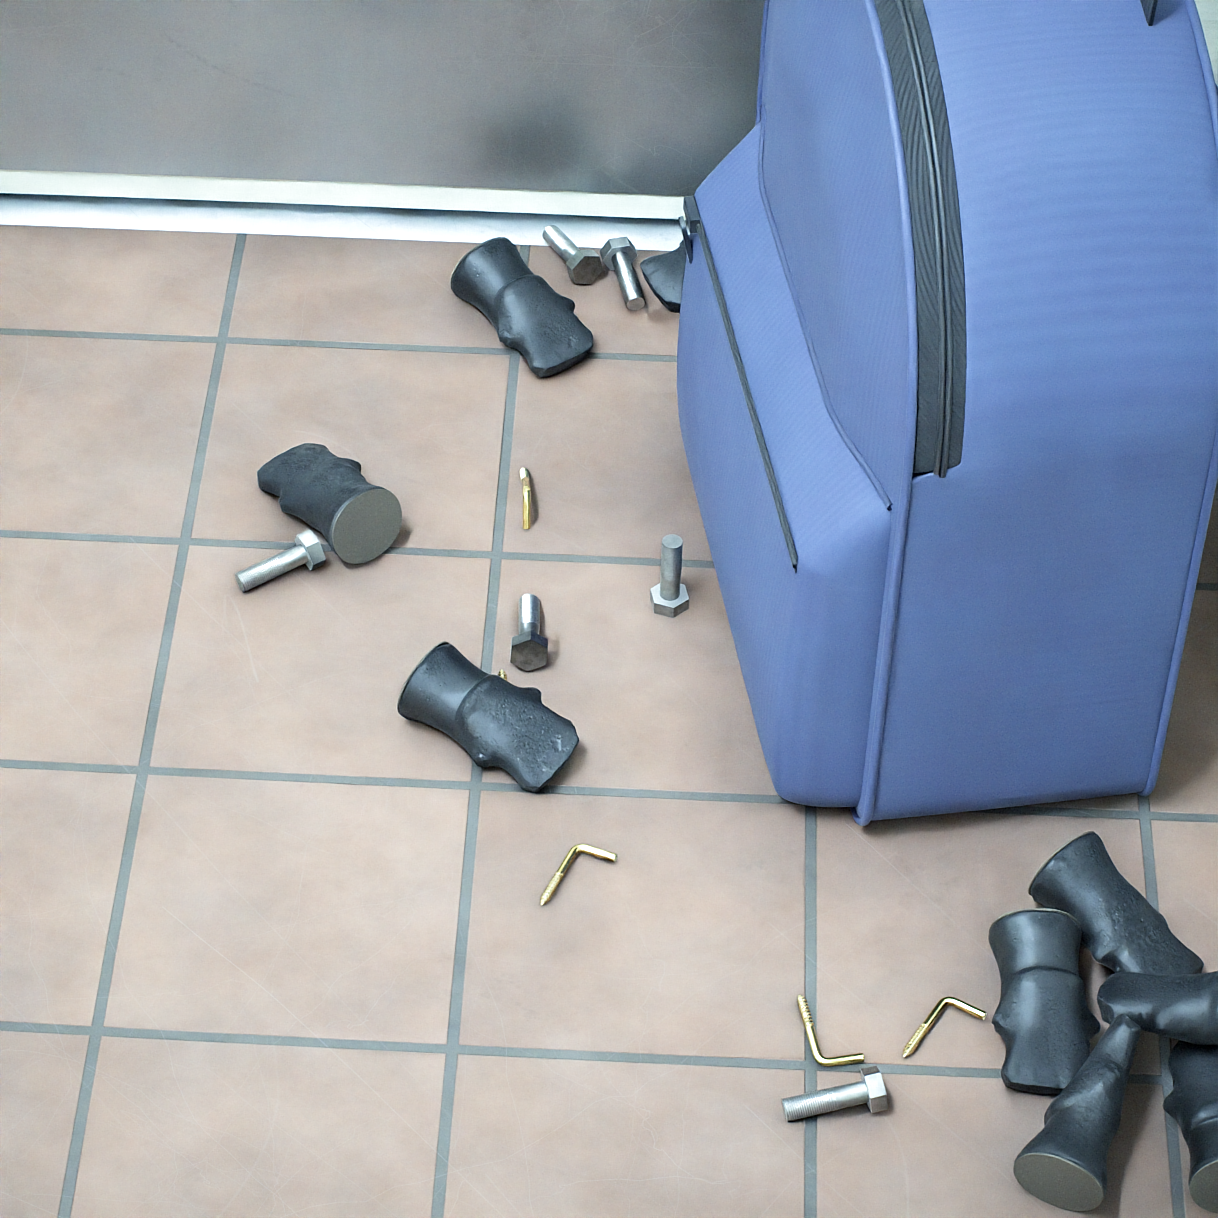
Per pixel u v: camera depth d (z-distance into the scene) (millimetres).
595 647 1651
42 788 1579
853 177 1412
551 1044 1481
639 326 1819
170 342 1803
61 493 1720
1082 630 1486
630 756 1601
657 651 1650
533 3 1771
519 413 1769
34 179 1867
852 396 1448
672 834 1568
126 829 1563
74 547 1692
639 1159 1439
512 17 1778
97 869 1546
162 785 1582
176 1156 1435
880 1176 1435
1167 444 1416
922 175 1365
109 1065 1468
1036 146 1365
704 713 1622
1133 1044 1434
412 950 1517
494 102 1817
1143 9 1392
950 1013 1498
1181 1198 1430
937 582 1452
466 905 1536
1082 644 1493
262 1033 1482
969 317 1374
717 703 1627
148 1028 1482
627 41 1786
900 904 1541
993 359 1381
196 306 1824
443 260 1855
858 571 1459
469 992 1501
